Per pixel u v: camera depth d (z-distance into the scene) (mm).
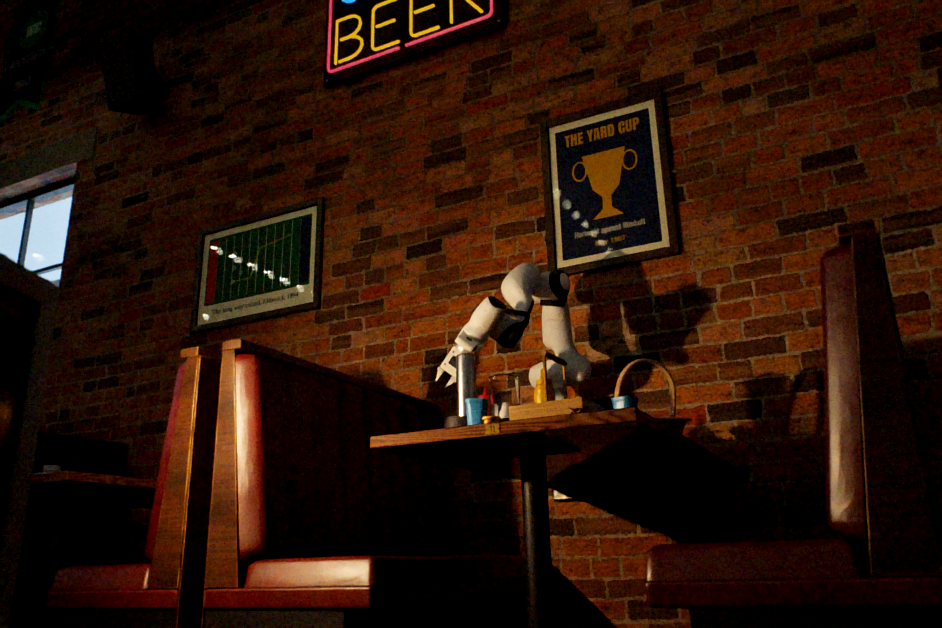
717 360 2906
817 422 2698
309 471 2418
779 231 2932
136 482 2782
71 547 3682
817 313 2794
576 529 2973
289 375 2465
